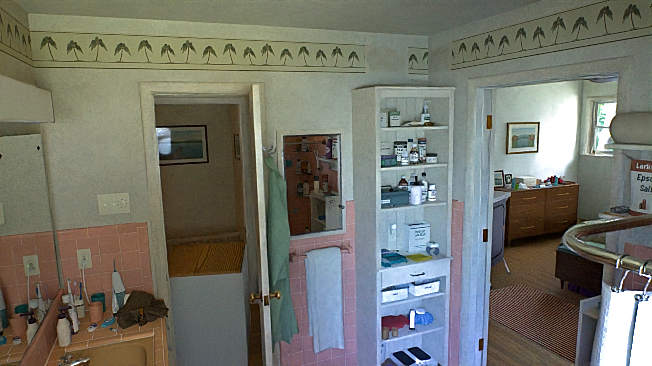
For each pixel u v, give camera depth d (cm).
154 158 249.4
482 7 231.2
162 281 260.2
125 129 242.2
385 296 290.0
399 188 300.4
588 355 188.4
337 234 300.7
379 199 272.8
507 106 620.3
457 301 299.8
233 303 311.7
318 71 281.2
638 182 172.2
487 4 225.2
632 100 181.2
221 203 525.9
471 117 272.2
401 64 304.2
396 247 319.6
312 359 306.6
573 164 689.7
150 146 247.4
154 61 243.1
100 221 243.6
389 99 300.4
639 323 68.5
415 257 297.9
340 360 315.8
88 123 234.7
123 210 246.9
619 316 72.0
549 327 369.7
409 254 306.5
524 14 229.5
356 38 288.4
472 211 280.9
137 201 249.8
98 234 242.3
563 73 209.0
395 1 216.2
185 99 385.7
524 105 632.6
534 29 224.3
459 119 285.6
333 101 288.2
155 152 249.9
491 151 279.5
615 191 188.9
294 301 294.9
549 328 367.9
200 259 335.6
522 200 594.4
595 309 182.8
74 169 235.1
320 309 289.7
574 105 672.7
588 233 89.4
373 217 277.3
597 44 193.3
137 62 239.7
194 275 304.6
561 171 681.1
